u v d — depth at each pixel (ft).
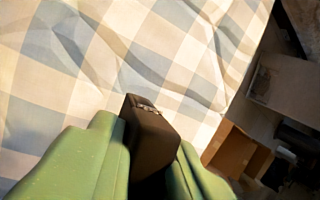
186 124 0.583
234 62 0.601
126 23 0.394
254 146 5.370
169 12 0.434
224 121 4.409
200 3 0.467
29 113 0.350
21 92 0.331
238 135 5.522
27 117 0.350
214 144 4.372
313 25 4.188
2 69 0.299
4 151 0.342
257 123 7.014
